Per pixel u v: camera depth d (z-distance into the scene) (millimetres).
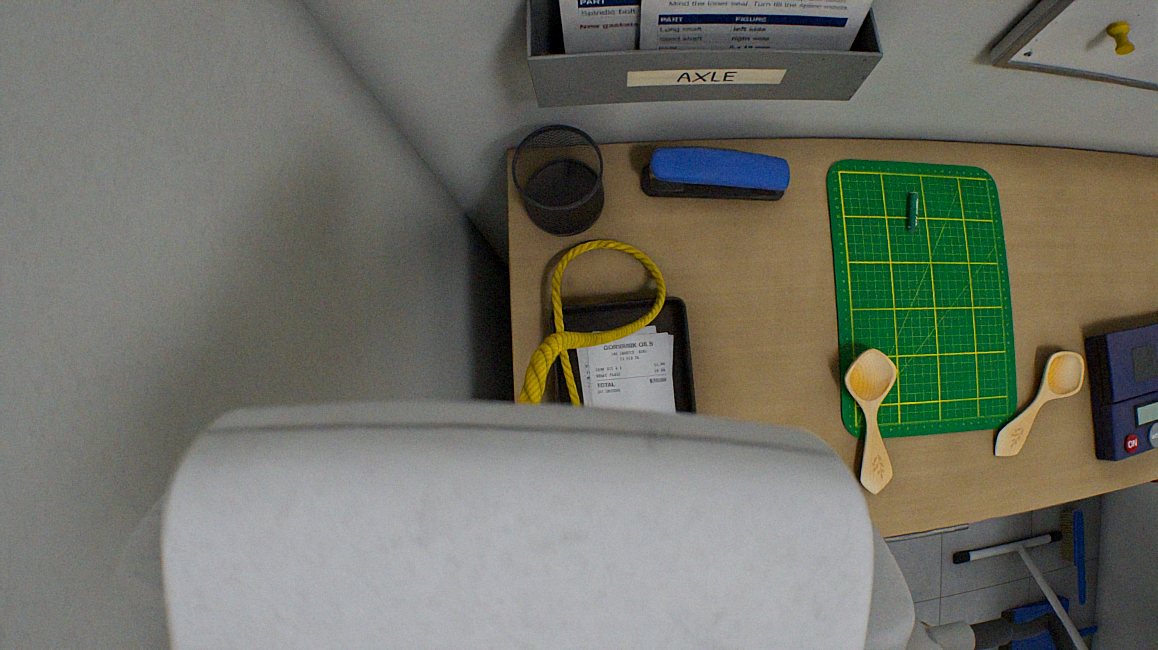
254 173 325
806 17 394
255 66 319
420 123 593
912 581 1470
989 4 394
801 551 50
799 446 58
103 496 191
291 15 359
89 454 186
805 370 642
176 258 252
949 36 448
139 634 107
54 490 165
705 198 661
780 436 60
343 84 454
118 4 195
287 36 356
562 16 398
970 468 627
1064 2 350
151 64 224
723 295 652
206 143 275
